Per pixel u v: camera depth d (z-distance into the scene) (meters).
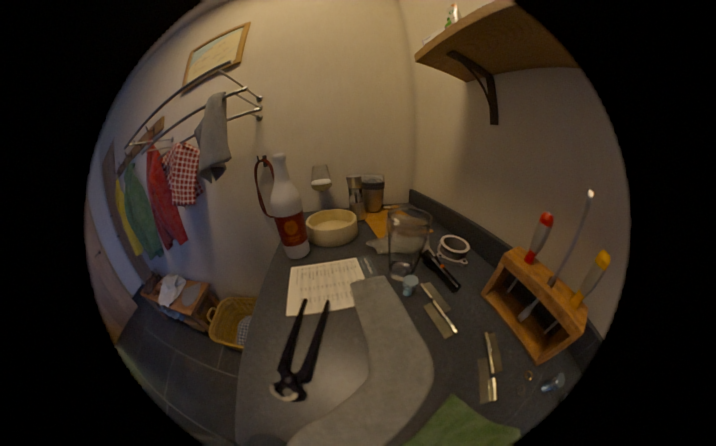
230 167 0.540
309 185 0.671
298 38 0.307
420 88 0.481
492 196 0.315
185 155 0.362
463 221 0.426
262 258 0.791
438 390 0.100
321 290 0.299
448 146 0.451
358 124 0.587
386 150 0.662
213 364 0.443
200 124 0.285
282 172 0.310
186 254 0.650
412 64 0.447
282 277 0.329
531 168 0.177
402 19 0.277
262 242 0.747
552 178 0.126
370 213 0.669
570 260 0.086
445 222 0.521
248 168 0.569
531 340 0.092
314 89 0.475
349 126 0.585
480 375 0.095
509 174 0.245
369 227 0.557
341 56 0.408
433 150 0.542
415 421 0.063
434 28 0.196
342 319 0.237
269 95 0.440
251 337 0.177
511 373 0.068
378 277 0.319
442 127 0.450
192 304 0.534
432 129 0.509
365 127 0.598
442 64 0.205
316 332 0.197
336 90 0.495
